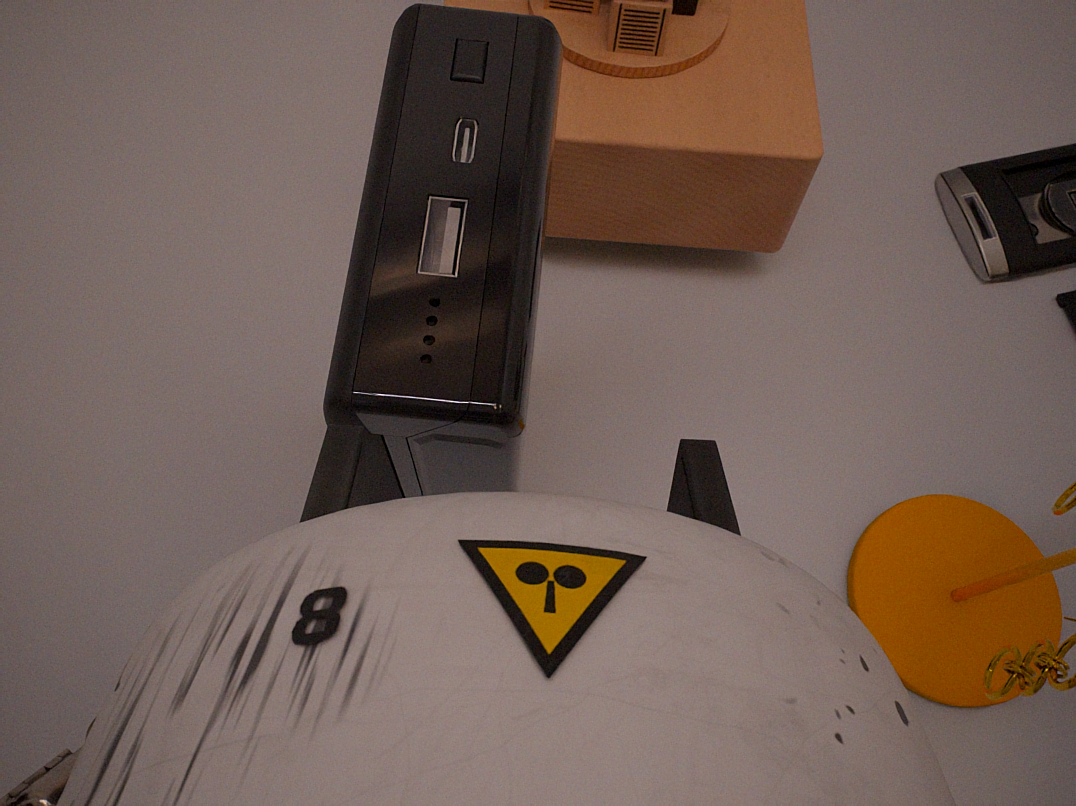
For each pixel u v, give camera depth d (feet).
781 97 0.870
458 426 0.426
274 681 0.212
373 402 0.417
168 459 0.906
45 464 0.899
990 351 0.989
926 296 1.010
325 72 1.082
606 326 0.980
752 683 0.217
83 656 0.837
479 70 0.482
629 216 0.917
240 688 0.214
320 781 0.187
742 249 0.952
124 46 1.082
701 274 1.007
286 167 1.033
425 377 0.421
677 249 1.017
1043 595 0.879
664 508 0.911
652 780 0.188
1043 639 0.690
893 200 1.053
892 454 0.942
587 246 1.014
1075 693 0.865
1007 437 0.954
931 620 0.866
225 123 1.050
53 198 1.005
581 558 0.236
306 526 0.266
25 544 0.871
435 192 0.456
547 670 0.206
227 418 0.924
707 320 0.988
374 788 0.184
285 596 0.235
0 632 0.841
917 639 0.859
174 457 0.907
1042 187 1.057
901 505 0.905
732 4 0.932
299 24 1.105
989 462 0.944
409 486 0.532
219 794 0.191
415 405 0.417
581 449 0.929
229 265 0.985
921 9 1.157
